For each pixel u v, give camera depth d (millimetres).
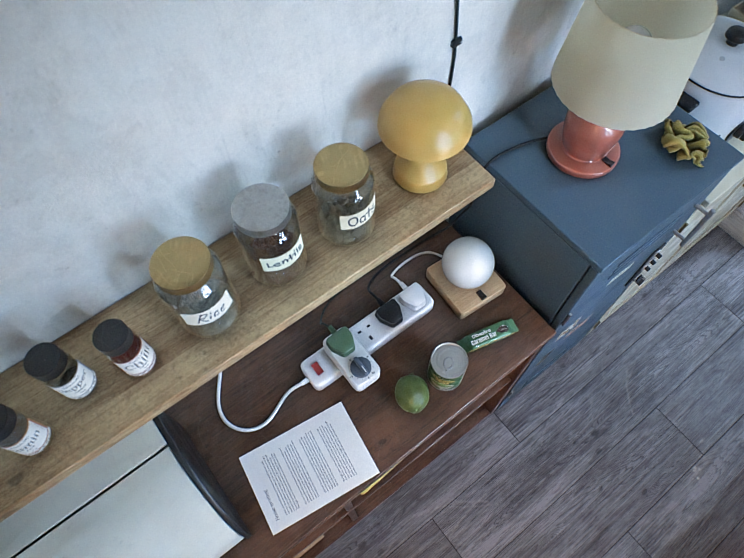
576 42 797
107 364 732
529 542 1652
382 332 1092
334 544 1655
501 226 1099
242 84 637
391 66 782
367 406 1056
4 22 437
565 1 946
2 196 547
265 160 759
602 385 1866
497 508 1696
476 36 857
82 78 511
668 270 2062
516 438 1791
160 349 741
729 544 1641
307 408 1056
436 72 861
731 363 1896
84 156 573
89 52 498
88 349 742
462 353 1020
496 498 1709
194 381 721
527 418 1819
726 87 1068
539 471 1743
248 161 738
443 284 1138
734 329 1953
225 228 812
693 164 1010
